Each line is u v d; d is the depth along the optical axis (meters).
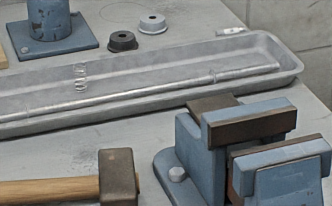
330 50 1.713
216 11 1.345
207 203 0.872
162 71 1.162
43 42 1.233
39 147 1.003
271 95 1.105
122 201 0.850
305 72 1.720
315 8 1.643
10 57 1.213
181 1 1.382
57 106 1.049
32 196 0.882
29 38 1.246
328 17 1.666
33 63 1.195
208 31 1.279
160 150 0.967
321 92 1.764
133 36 1.221
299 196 0.758
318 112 1.064
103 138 1.019
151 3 1.376
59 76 1.131
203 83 1.112
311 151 0.755
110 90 1.117
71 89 1.121
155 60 1.169
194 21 1.312
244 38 1.203
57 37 1.234
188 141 0.896
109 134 1.026
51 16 1.212
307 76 1.727
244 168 0.734
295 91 1.113
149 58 1.165
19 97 1.104
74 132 1.031
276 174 0.744
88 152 0.990
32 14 1.218
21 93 1.113
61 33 1.235
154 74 1.154
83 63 1.101
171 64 1.176
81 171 0.958
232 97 0.933
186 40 1.253
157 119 1.056
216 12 1.341
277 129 0.826
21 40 1.240
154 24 1.262
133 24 1.305
